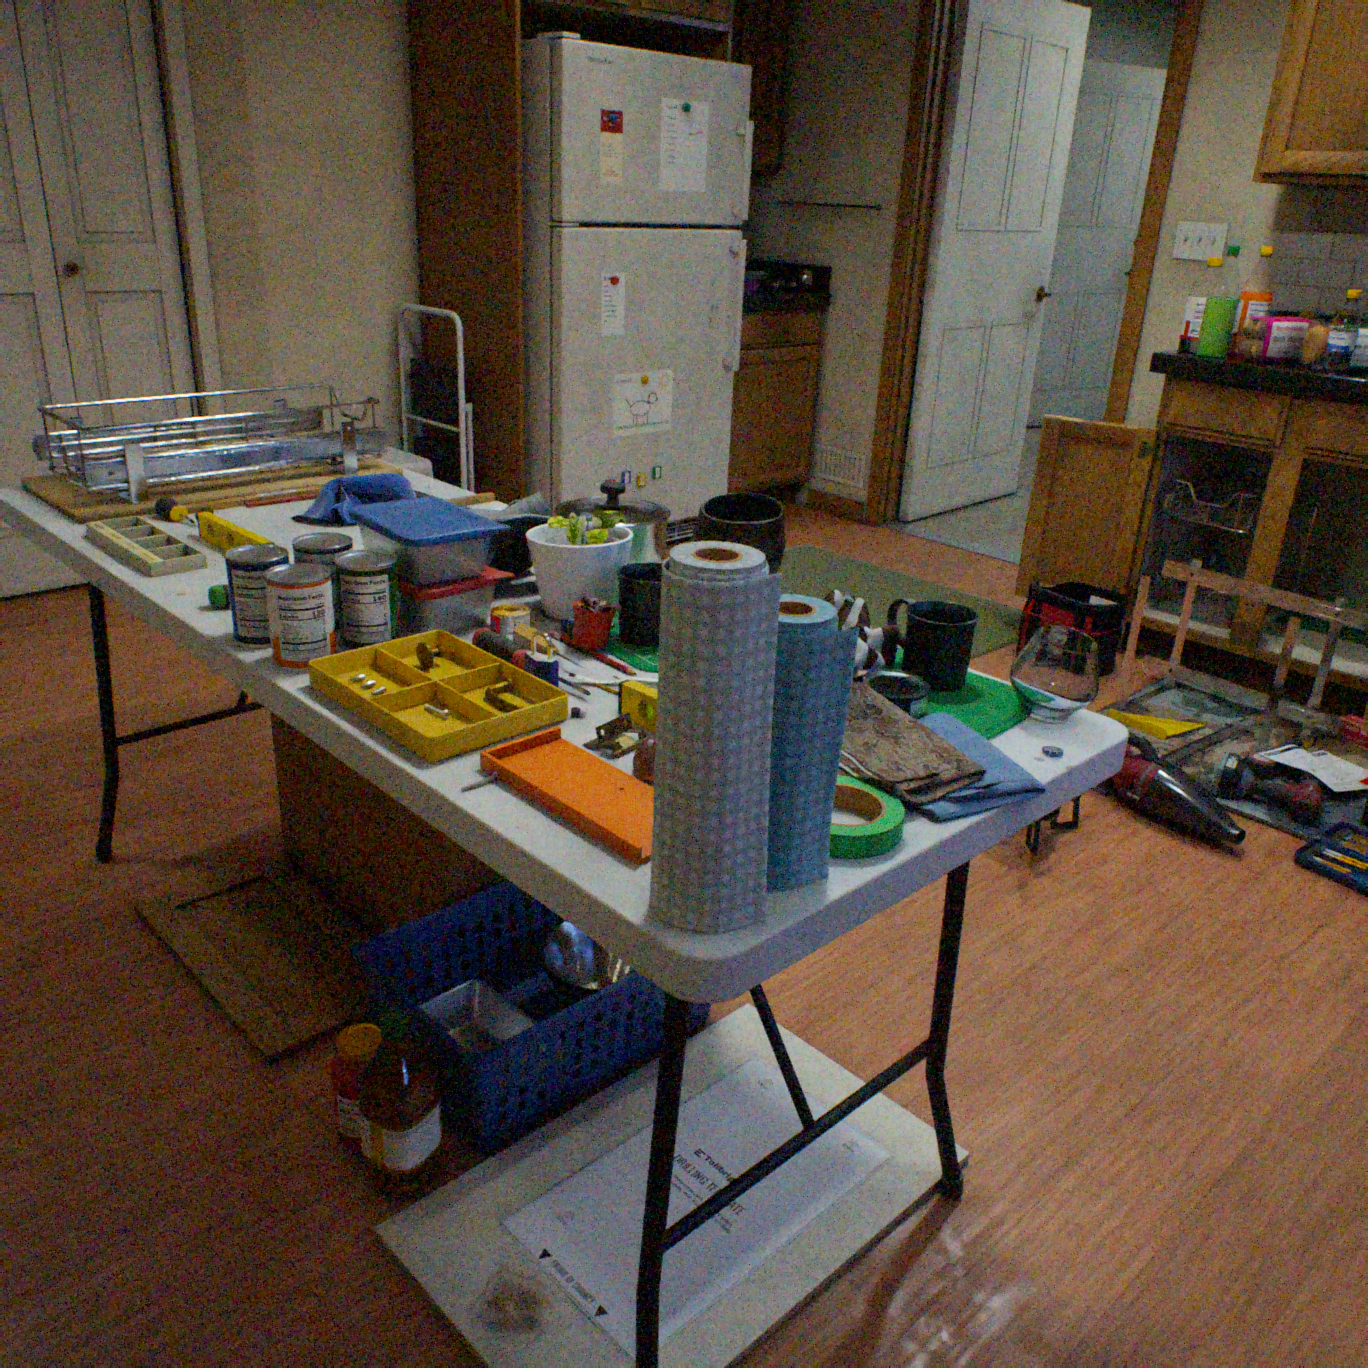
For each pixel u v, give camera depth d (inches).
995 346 201.46
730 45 163.84
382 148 158.95
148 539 70.48
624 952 37.91
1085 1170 67.08
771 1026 54.96
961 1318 57.85
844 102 181.59
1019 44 179.97
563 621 60.72
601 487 68.12
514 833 41.93
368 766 48.42
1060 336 282.74
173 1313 56.30
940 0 167.12
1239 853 101.05
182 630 60.60
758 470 194.69
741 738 34.53
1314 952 87.91
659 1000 79.32
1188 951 87.35
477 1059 62.03
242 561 55.36
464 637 59.64
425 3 152.33
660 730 35.13
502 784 45.30
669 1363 54.30
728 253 167.00
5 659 128.86
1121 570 140.27
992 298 196.22
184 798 102.19
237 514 79.07
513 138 146.07
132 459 76.62
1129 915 91.47
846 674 36.95
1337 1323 58.48
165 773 106.25
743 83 159.20
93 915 85.77
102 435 84.63
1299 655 130.66
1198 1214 64.47
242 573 55.62
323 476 86.99
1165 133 148.10
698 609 32.65
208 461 80.27
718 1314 56.77
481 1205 62.21
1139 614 123.67
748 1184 51.66
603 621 57.68
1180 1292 59.77
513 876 41.93
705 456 176.63
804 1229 61.63
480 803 43.85
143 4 135.63
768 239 198.87
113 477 76.33
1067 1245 62.18
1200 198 147.39
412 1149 61.71
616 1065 72.03
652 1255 47.87
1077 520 141.15
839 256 189.17
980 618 154.66
